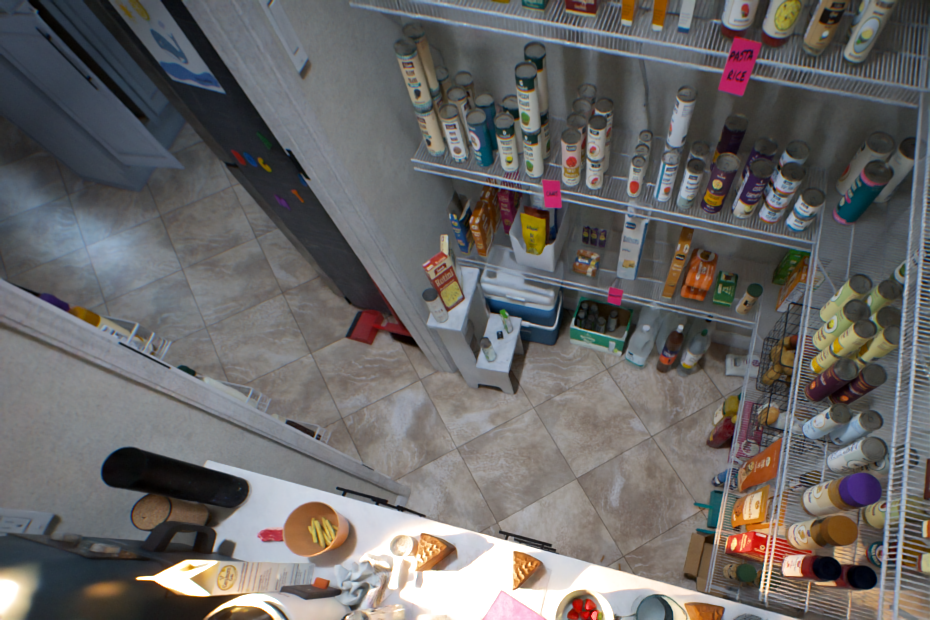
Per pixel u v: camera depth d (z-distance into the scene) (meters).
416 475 1.756
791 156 0.934
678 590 0.742
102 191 2.147
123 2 0.887
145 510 0.702
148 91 2.029
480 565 0.752
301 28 0.773
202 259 2.038
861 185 0.939
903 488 0.527
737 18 0.688
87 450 0.619
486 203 1.313
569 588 0.744
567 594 0.671
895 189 1.008
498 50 1.023
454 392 1.851
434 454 1.779
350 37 0.883
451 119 0.982
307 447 1.061
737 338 1.839
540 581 0.744
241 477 0.789
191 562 0.546
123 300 1.981
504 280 1.577
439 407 1.834
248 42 0.697
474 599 0.737
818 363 0.903
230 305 1.971
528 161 1.032
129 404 0.657
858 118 0.965
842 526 0.699
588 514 1.710
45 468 0.578
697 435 1.794
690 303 1.711
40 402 0.555
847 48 0.692
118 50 1.888
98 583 0.485
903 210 1.136
